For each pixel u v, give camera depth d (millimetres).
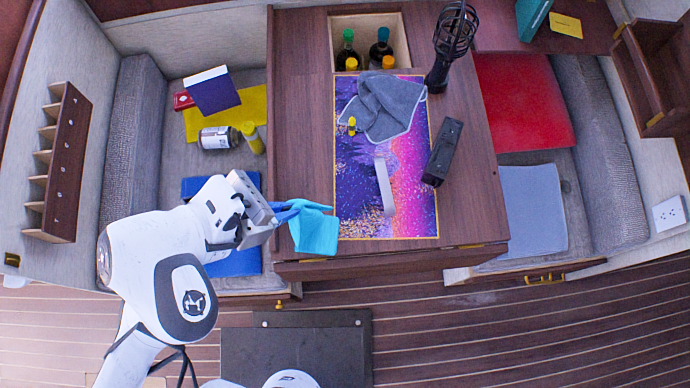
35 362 1480
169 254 493
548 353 1474
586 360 1455
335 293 1571
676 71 838
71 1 915
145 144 1175
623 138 1088
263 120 1299
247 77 1353
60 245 865
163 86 1330
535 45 991
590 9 1036
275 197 907
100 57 1085
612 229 1062
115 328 1533
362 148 971
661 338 1459
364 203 930
